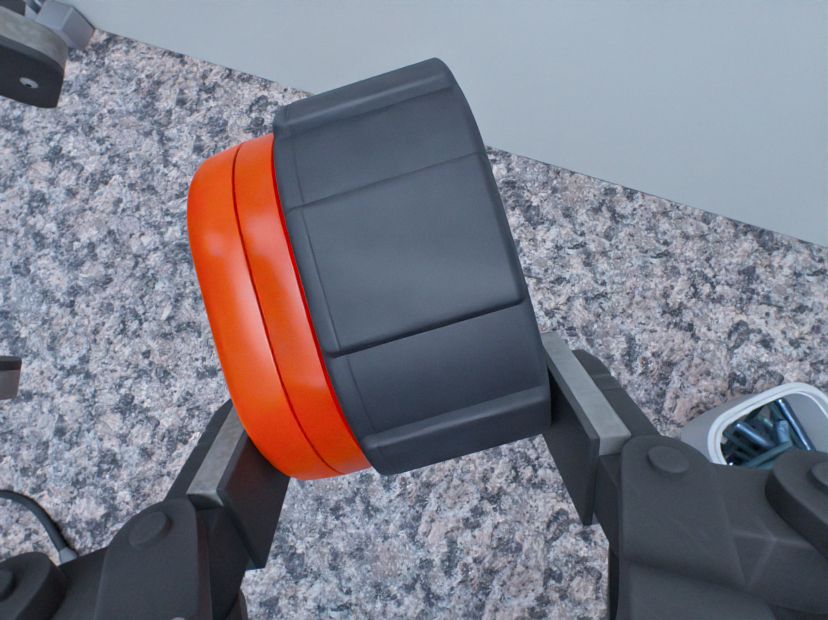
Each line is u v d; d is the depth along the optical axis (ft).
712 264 1.540
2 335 1.602
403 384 0.230
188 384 1.541
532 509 1.422
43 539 1.469
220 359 0.243
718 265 1.539
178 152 1.705
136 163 1.704
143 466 1.498
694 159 1.333
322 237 0.220
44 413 1.544
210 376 1.543
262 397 0.239
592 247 1.569
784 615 0.188
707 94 1.090
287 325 0.235
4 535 1.476
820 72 0.937
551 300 1.541
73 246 1.653
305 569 1.418
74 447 1.519
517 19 1.071
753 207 1.459
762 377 1.466
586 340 1.511
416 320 0.217
